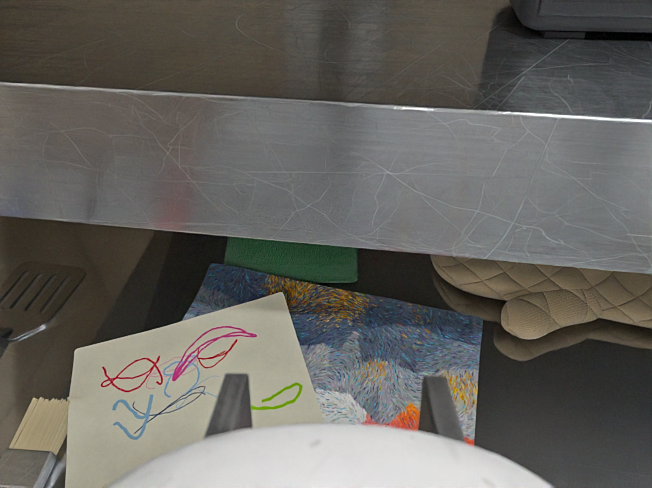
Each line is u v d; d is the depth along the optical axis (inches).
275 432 2.33
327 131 9.99
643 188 9.89
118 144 10.97
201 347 18.96
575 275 19.53
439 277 21.50
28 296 20.87
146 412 17.07
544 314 18.44
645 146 9.26
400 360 18.46
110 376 18.08
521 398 17.35
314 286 20.74
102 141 10.97
